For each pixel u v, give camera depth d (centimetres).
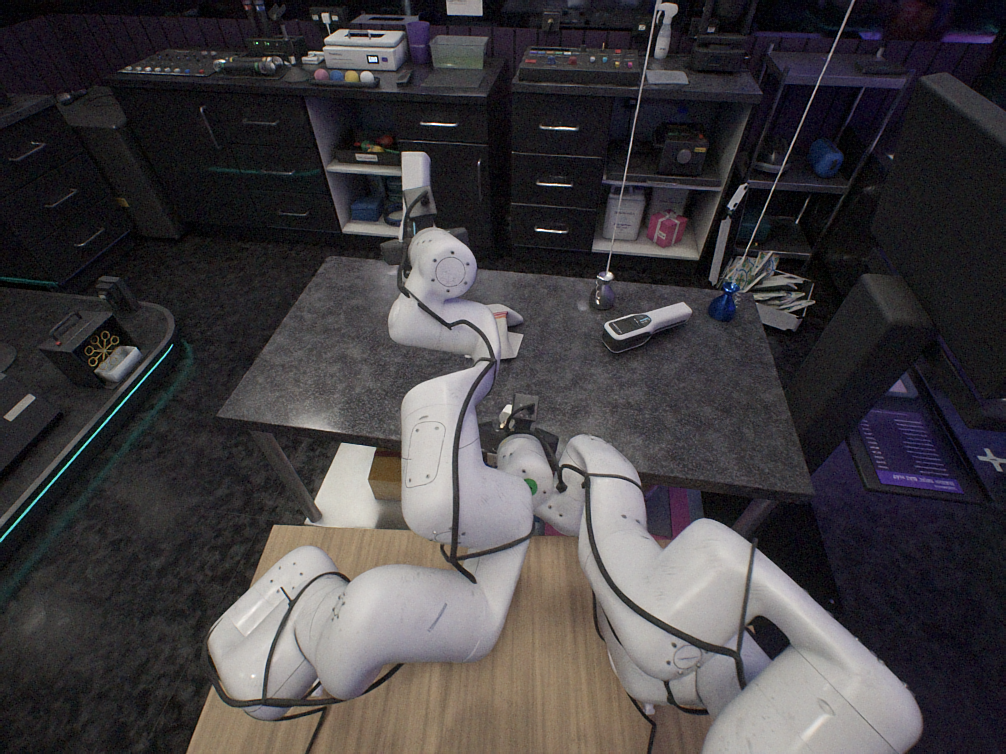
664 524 140.9
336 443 184.8
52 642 138.8
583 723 78.9
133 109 230.7
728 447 95.3
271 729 78.6
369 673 42.6
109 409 182.6
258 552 156.2
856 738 32.6
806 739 33.5
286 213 255.7
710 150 246.1
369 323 121.1
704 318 121.5
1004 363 68.2
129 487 172.6
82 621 142.5
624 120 249.0
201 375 209.4
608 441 96.5
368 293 129.3
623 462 60.1
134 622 142.2
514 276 134.0
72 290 246.5
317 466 178.0
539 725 78.7
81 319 185.7
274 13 199.6
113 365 195.3
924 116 83.2
